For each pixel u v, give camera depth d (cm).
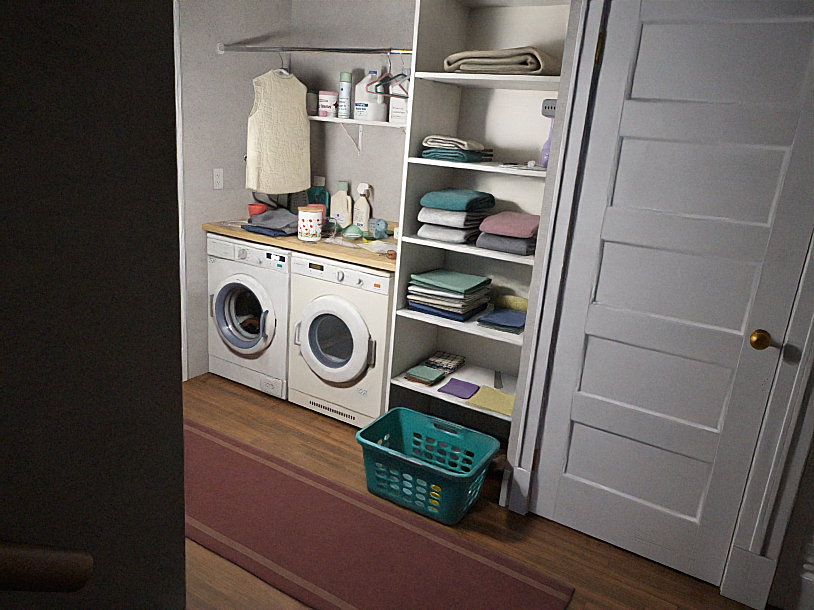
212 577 204.0
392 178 348.4
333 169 368.5
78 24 59.5
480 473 245.7
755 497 204.6
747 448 204.3
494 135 281.6
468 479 227.6
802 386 190.5
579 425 234.4
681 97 195.1
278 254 312.1
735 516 210.6
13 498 63.8
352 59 346.7
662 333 211.0
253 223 321.3
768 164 186.7
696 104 192.5
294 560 213.9
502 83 245.9
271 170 308.3
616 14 199.1
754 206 190.7
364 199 352.3
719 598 214.3
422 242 261.6
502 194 285.2
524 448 245.5
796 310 188.0
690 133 194.8
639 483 226.7
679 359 210.9
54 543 69.0
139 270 70.9
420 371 289.2
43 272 61.5
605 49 202.8
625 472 228.7
